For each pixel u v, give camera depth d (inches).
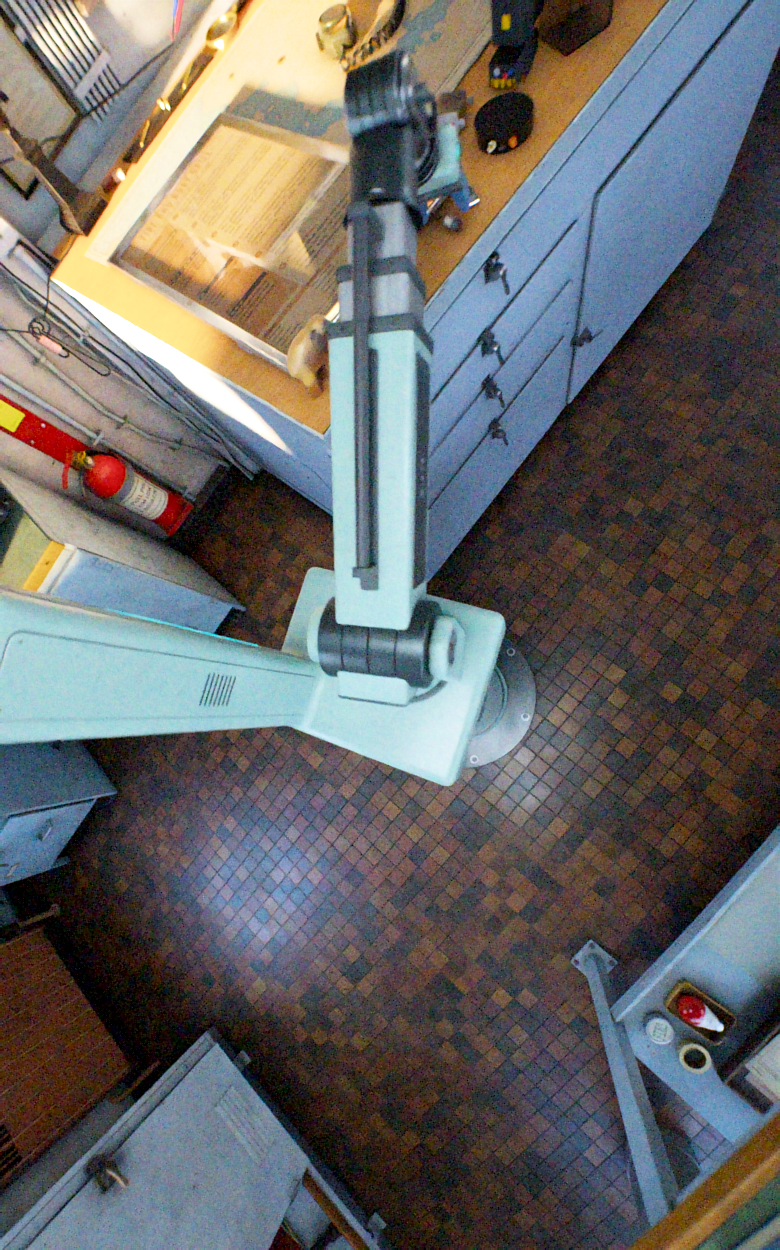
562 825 54.40
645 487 56.54
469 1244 50.39
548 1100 50.32
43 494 50.04
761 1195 19.13
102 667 13.92
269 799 66.63
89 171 37.99
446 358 31.68
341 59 28.89
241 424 45.01
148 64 35.11
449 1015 55.09
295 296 27.61
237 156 31.43
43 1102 51.72
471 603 61.51
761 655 50.19
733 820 48.88
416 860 59.11
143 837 72.67
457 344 31.55
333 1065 58.51
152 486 59.78
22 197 36.25
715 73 33.03
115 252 33.80
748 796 48.74
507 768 57.30
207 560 75.87
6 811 57.55
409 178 15.82
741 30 31.78
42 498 48.48
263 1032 62.12
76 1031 60.66
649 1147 26.83
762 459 52.66
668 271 54.48
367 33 29.54
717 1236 19.38
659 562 54.94
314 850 63.51
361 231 14.98
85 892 75.04
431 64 27.30
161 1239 39.67
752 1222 19.07
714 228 57.80
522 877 54.93
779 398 52.85
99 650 13.65
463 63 26.49
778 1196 18.93
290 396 26.89
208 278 30.34
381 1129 55.46
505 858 55.85
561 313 40.35
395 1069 56.06
